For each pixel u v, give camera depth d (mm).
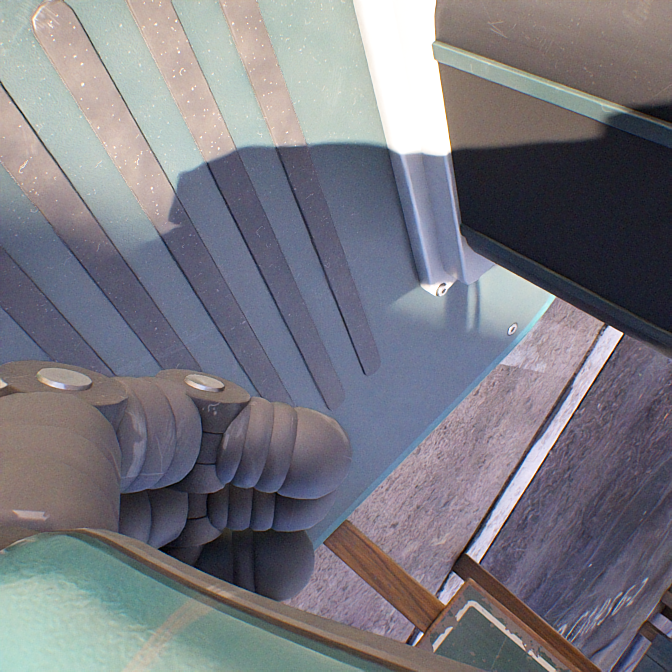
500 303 377
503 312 385
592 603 2627
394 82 232
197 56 189
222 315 241
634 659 5071
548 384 1203
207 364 250
